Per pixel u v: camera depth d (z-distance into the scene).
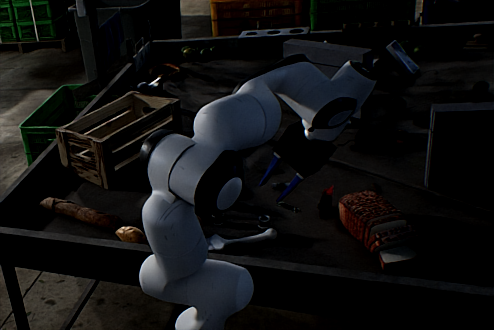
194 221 1.325
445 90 2.495
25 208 2.331
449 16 4.120
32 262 2.075
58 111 3.965
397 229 1.694
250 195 2.118
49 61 6.243
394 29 2.913
